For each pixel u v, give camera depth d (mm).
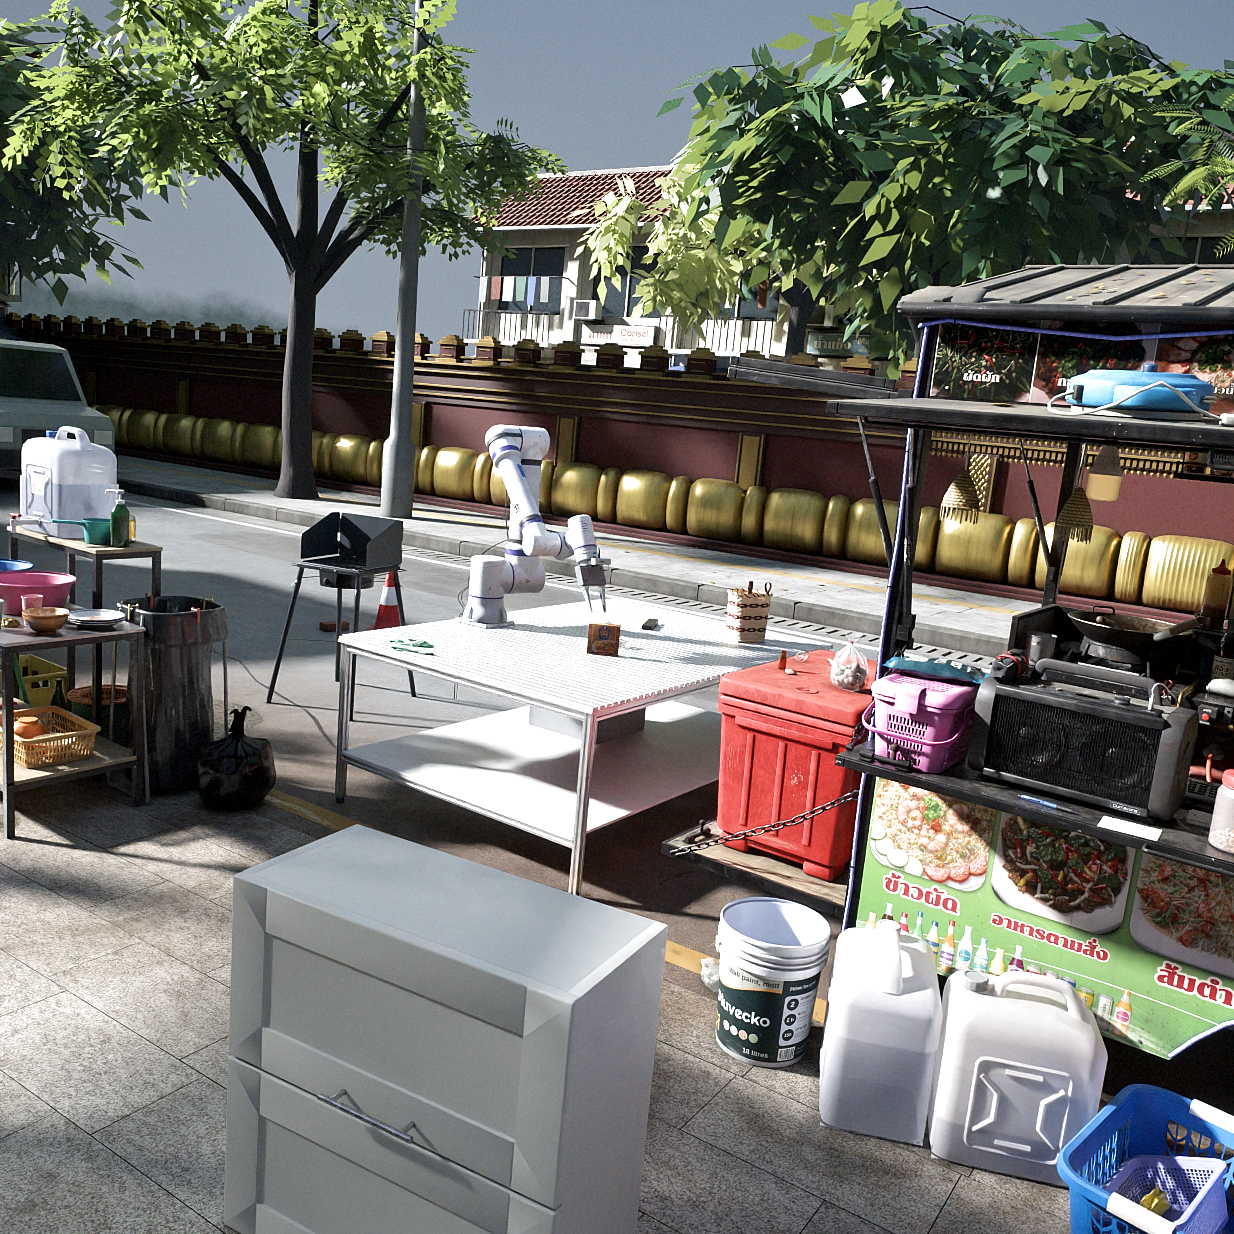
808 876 3386
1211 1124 2555
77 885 3683
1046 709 2582
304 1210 2151
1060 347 2676
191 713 4509
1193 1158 2506
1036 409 2483
